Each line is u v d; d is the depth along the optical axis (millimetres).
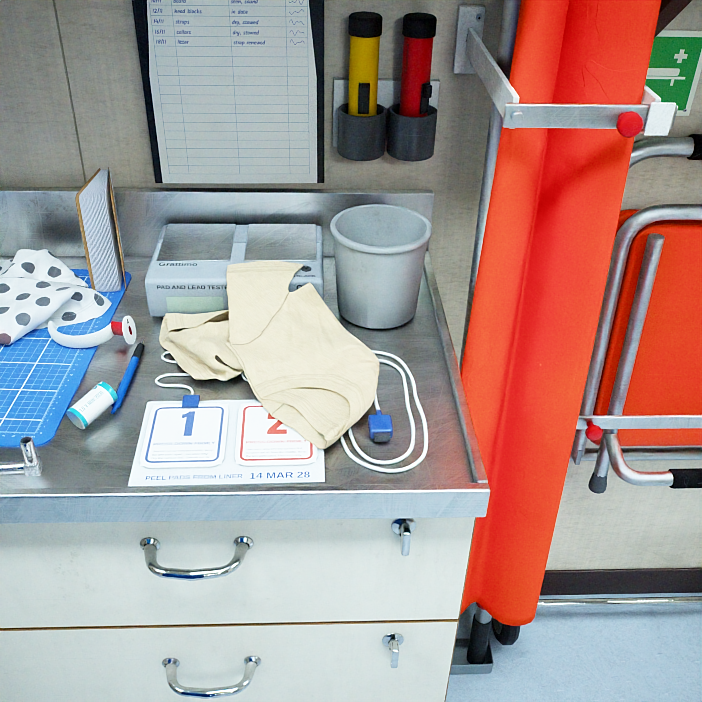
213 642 926
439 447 828
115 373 917
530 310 1010
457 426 856
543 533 1173
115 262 1031
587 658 1538
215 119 1040
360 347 928
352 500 762
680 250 1129
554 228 929
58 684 961
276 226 1097
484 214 978
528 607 1271
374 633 929
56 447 813
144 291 1066
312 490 756
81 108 1041
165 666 940
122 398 871
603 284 932
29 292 994
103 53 1003
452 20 998
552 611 1624
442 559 859
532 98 801
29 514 754
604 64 803
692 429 1296
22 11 971
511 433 1119
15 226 1107
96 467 791
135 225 1114
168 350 948
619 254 1119
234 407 871
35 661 933
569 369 1004
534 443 1087
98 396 836
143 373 918
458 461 812
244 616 901
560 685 1490
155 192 1088
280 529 821
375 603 897
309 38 988
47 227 1110
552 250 942
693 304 1174
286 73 1011
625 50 784
